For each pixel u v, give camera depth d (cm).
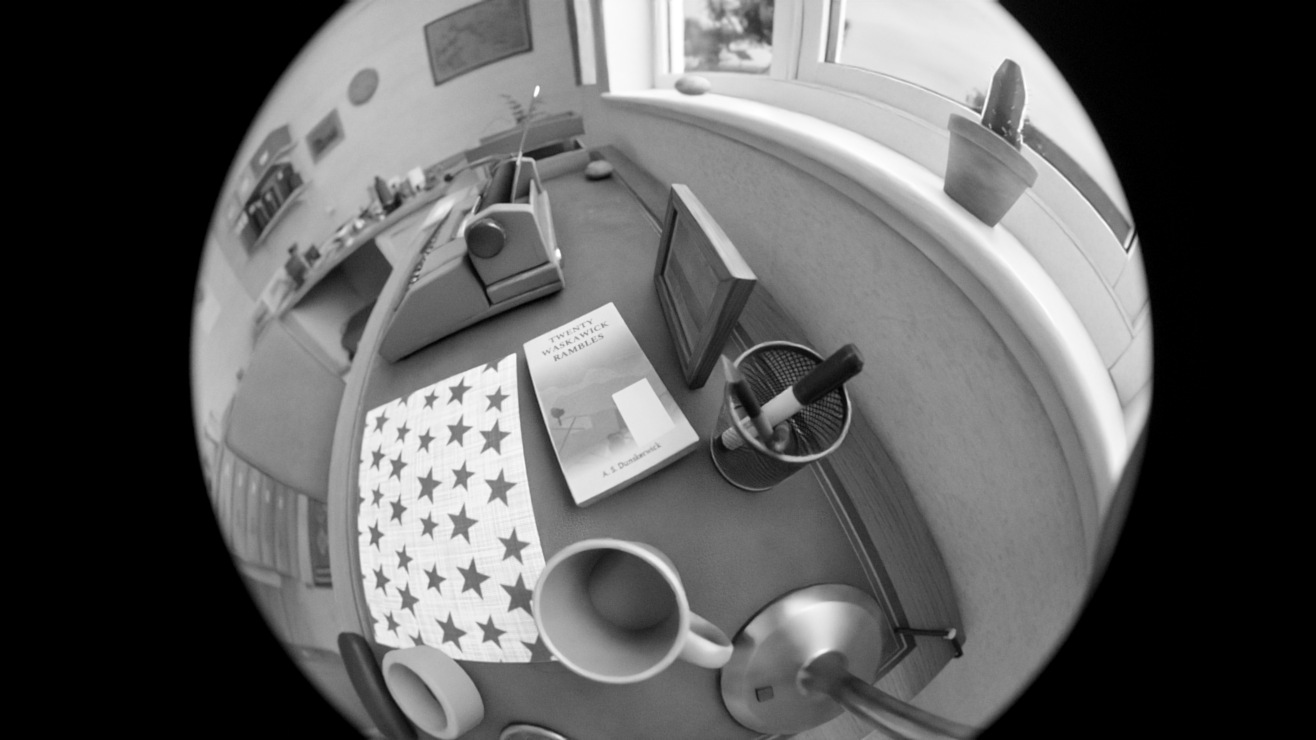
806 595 15.3
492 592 15.7
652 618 15.4
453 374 28.7
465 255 26.7
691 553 18.9
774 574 17.5
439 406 25.9
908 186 12.5
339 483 18.4
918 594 13.7
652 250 41.0
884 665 10.2
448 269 25.2
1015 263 8.2
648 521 20.4
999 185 8.1
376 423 24.0
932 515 18.6
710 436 24.0
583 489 19.7
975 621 9.0
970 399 14.2
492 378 28.1
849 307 25.7
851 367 14.2
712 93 50.8
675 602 15.7
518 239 27.5
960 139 9.1
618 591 16.7
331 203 74.1
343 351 111.2
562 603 12.2
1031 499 7.5
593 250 41.7
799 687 9.8
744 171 33.1
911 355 19.7
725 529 19.9
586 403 24.0
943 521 17.0
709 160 39.7
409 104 70.4
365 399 26.2
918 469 20.5
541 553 18.3
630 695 11.6
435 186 84.0
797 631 13.1
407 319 26.0
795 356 29.4
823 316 30.0
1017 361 9.1
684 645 9.8
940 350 16.5
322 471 35.6
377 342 32.7
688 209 22.8
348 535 14.9
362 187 86.6
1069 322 5.6
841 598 14.4
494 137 64.4
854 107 24.4
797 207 27.3
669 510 20.9
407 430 23.9
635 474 20.5
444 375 28.6
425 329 28.5
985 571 10.4
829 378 15.2
